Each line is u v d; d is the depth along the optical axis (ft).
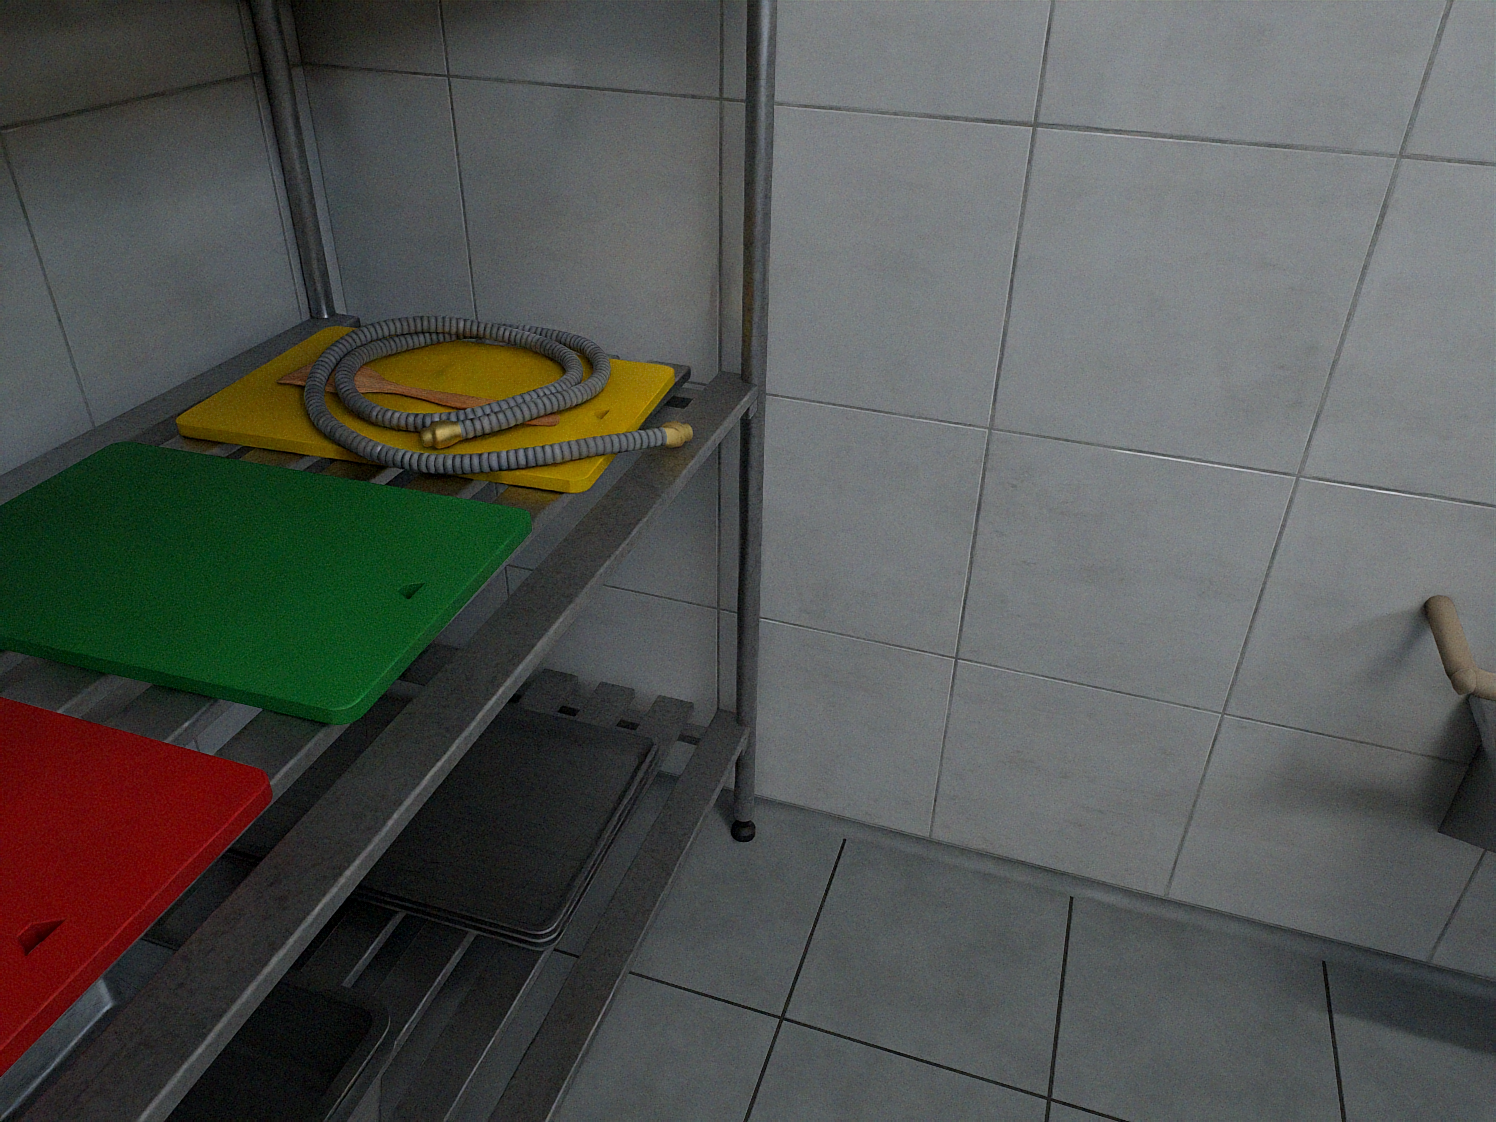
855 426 3.960
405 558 2.687
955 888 4.703
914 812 4.800
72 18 3.064
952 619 4.242
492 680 2.376
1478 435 3.326
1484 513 3.434
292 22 3.846
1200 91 3.104
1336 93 3.006
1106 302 3.472
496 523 2.837
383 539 2.759
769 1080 3.942
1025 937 4.495
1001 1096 3.911
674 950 4.403
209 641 2.388
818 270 3.713
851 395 3.904
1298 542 3.665
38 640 2.377
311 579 2.600
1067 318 3.535
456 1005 4.170
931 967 4.363
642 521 2.964
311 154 4.055
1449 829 3.939
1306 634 3.819
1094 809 4.485
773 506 4.239
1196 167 3.203
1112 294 3.454
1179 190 3.247
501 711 4.430
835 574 4.307
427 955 3.576
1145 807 4.401
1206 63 3.065
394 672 2.351
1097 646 4.102
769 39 3.197
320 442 3.204
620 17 3.501
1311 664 3.869
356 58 3.851
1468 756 3.858
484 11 3.628
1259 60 3.023
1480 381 3.251
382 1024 2.884
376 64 3.839
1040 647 4.181
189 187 3.554
